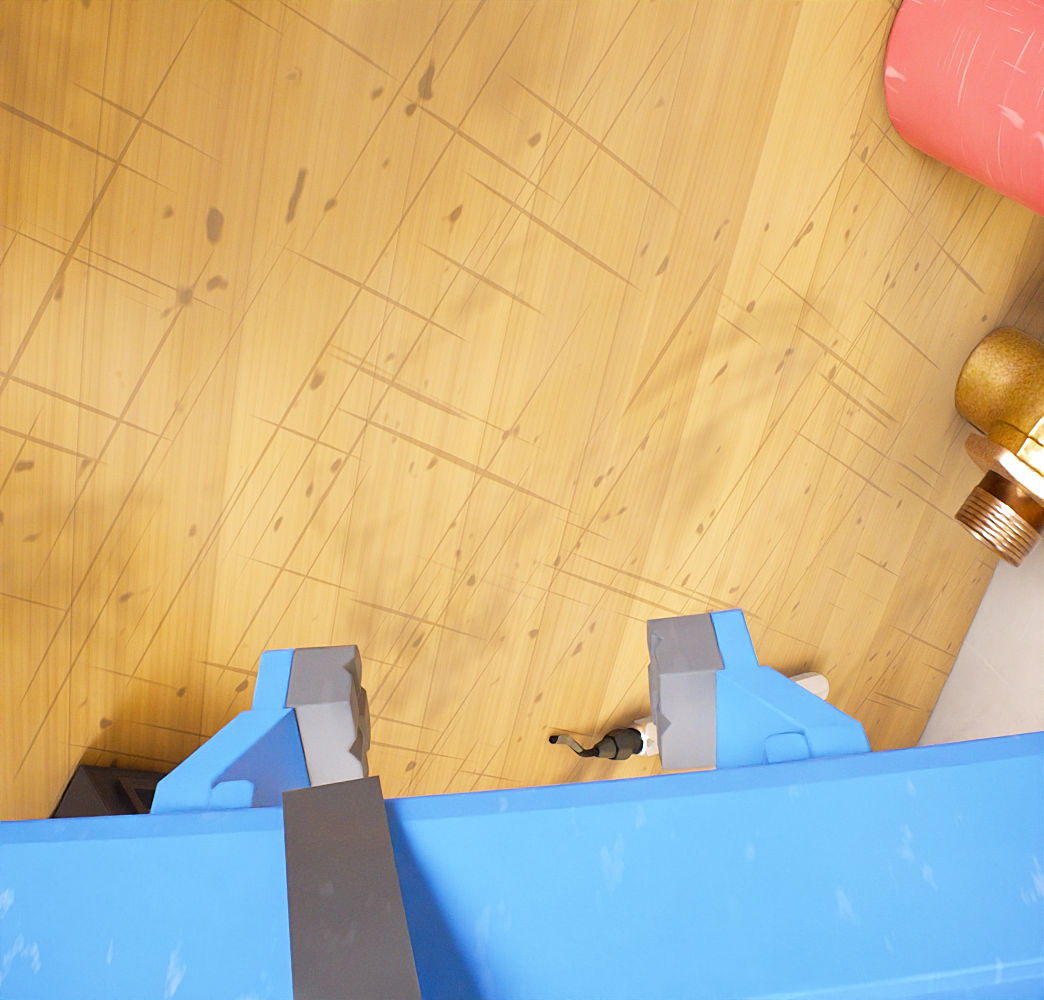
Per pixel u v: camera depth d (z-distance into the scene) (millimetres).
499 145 368
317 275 356
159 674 397
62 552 354
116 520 359
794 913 150
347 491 402
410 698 468
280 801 204
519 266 395
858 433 543
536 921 152
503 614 473
